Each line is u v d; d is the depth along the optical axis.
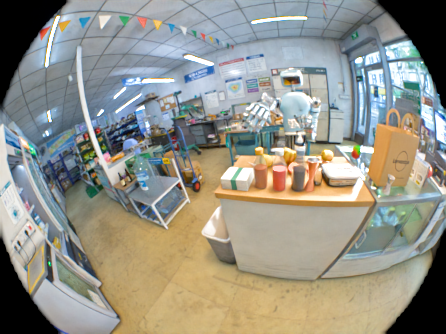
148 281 0.932
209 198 2.013
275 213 0.522
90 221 1.838
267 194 0.500
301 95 0.905
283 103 0.995
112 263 1.078
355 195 0.355
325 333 0.259
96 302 0.412
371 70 1.189
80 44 0.635
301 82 0.837
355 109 2.377
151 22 1.134
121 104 5.865
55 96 1.249
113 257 1.162
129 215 1.917
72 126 4.390
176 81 4.163
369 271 0.430
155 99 4.891
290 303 0.614
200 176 2.333
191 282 0.935
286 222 0.523
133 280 0.921
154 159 1.809
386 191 0.276
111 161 2.027
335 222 0.421
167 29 1.516
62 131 3.837
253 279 0.887
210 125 4.364
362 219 0.354
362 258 0.420
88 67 1.376
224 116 3.889
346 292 0.470
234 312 0.656
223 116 3.908
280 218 0.525
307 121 0.643
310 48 2.164
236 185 0.555
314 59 2.297
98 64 1.530
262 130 1.980
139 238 1.459
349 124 2.703
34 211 0.475
